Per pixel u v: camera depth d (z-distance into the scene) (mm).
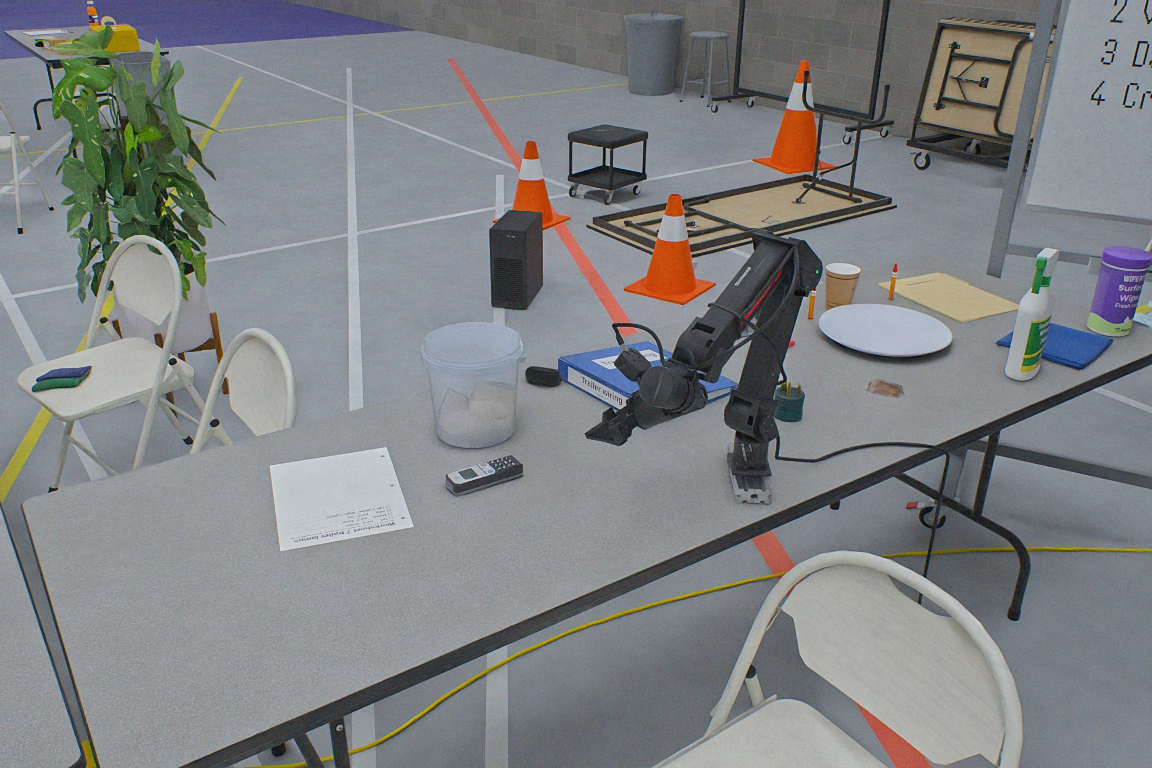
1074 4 2465
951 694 1398
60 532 1622
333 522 1652
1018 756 1296
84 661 1349
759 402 1663
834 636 1548
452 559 1564
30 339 4143
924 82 7095
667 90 9468
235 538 1610
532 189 5563
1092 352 2276
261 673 1331
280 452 1861
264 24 14517
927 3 7382
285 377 2101
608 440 1579
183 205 3289
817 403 2059
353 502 1708
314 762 1828
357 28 14153
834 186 6334
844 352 2294
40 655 1359
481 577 1523
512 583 1510
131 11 16028
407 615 1441
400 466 1819
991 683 1347
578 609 1535
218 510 1684
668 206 4551
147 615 1436
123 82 3113
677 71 9803
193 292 3434
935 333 2364
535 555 1575
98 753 1204
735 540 1647
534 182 5556
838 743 1608
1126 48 2452
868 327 2405
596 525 1651
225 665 1344
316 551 1580
